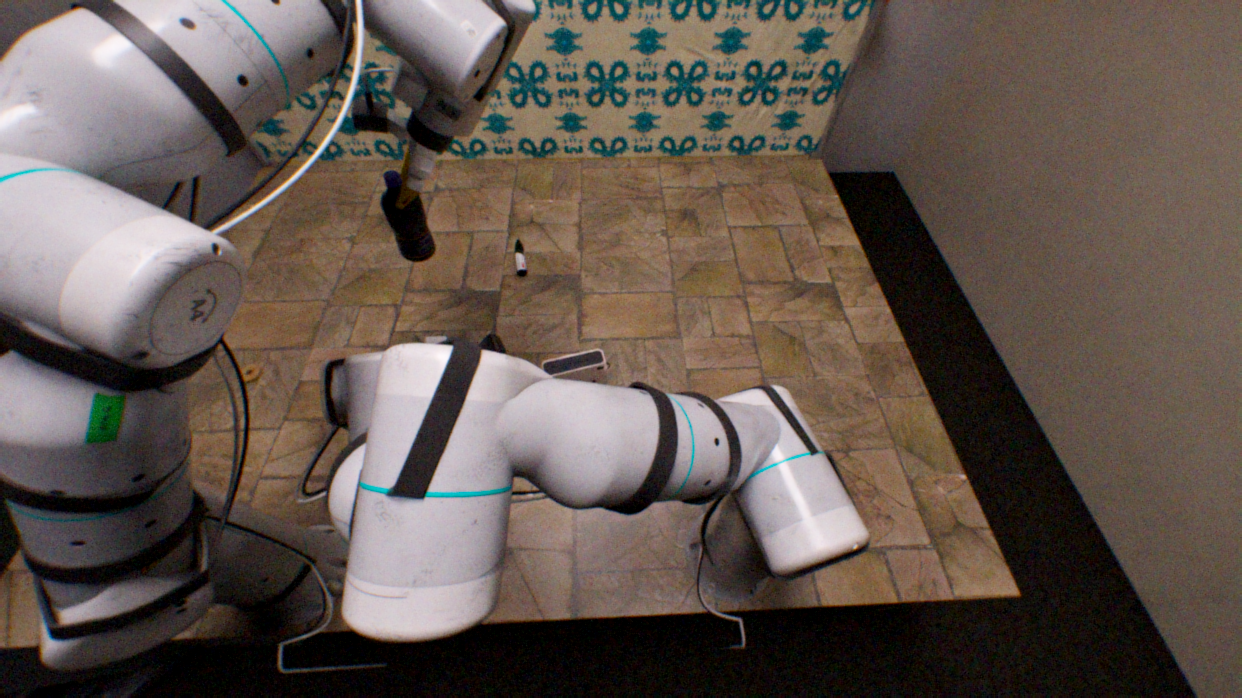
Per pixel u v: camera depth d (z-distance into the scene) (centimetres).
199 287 30.2
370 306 115.1
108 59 28.7
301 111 133.2
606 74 128.4
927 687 147.6
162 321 28.6
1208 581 143.3
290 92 39.2
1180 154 147.7
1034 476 186.6
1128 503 165.1
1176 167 148.8
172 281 27.9
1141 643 155.2
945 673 149.8
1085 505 180.4
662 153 149.7
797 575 49.1
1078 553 170.6
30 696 123.9
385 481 27.9
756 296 118.8
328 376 65.3
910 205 278.3
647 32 120.1
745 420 47.8
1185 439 148.2
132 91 29.5
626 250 127.2
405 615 26.6
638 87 131.8
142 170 32.5
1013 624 157.7
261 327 111.1
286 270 121.3
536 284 119.9
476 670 148.3
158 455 35.7
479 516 29.1
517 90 130.9
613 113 137.8
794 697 145.7
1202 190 142.4
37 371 28.8
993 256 220.5
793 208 138.0
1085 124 176.7
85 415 30.2
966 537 86.8
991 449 192.7
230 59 33.7
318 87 127.9
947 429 197.4
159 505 38.8
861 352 109.7
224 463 92.5
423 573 27.1
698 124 141.9
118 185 32.3
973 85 229.9
